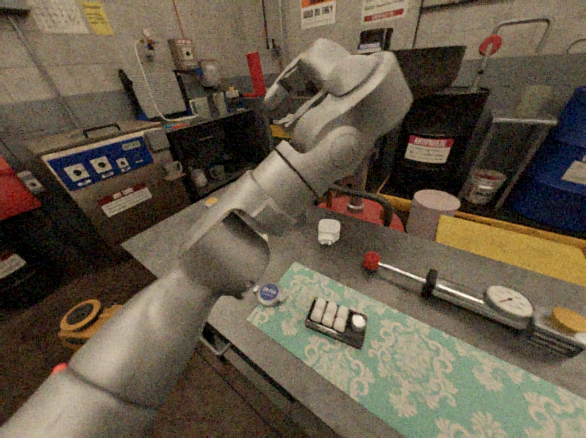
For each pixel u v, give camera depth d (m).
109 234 1.603
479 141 1.824
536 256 0.691
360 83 0.148
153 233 0.638
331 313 0.369
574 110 1.322
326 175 0.164
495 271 0.440
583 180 1.339
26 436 0.093
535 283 0.411
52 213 1.779
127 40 1.848
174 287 0.158
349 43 2.198
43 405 0.101
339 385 0.303
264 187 0.165
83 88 1.714
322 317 0.377
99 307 1.007
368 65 0.146
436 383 0.296
